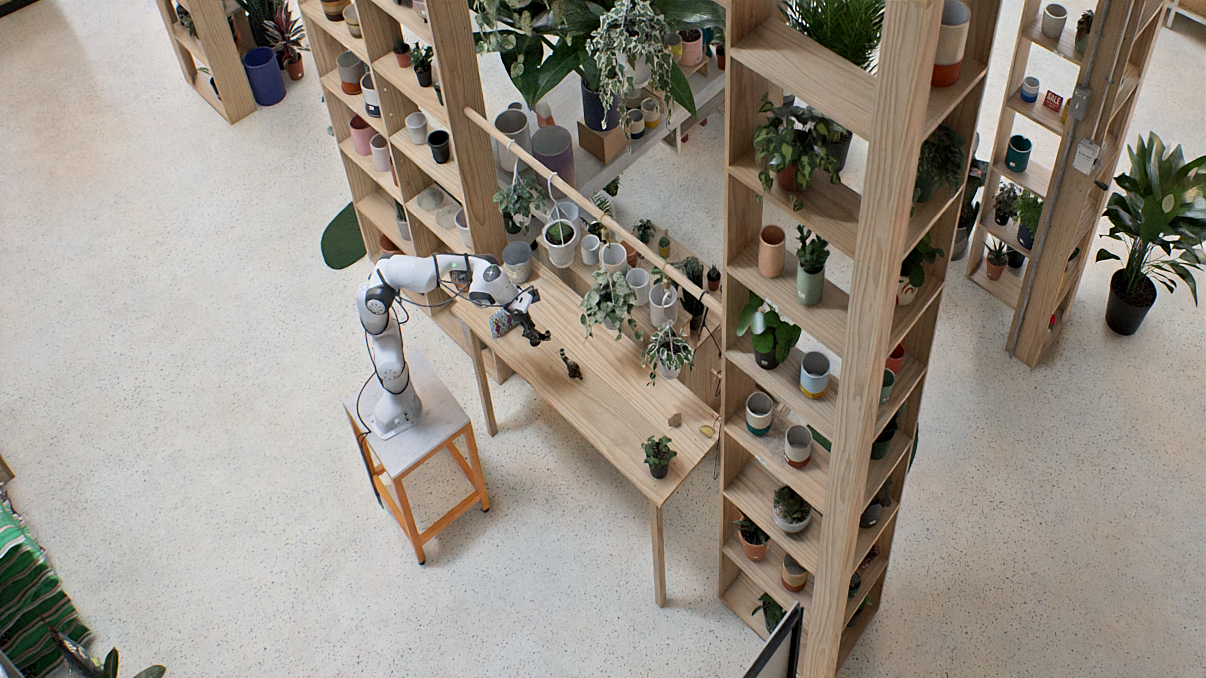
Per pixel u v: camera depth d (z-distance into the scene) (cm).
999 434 495.2
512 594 431.8
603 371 414.5
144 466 465.4
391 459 403.6
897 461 354.0
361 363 508.6
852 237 271.5
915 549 452.8
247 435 478.4
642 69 308.3
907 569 446.3
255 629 417.5
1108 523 465.2
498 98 650.9
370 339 518.8
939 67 252.1
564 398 404.9
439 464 472.1
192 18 578.0
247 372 502.3
